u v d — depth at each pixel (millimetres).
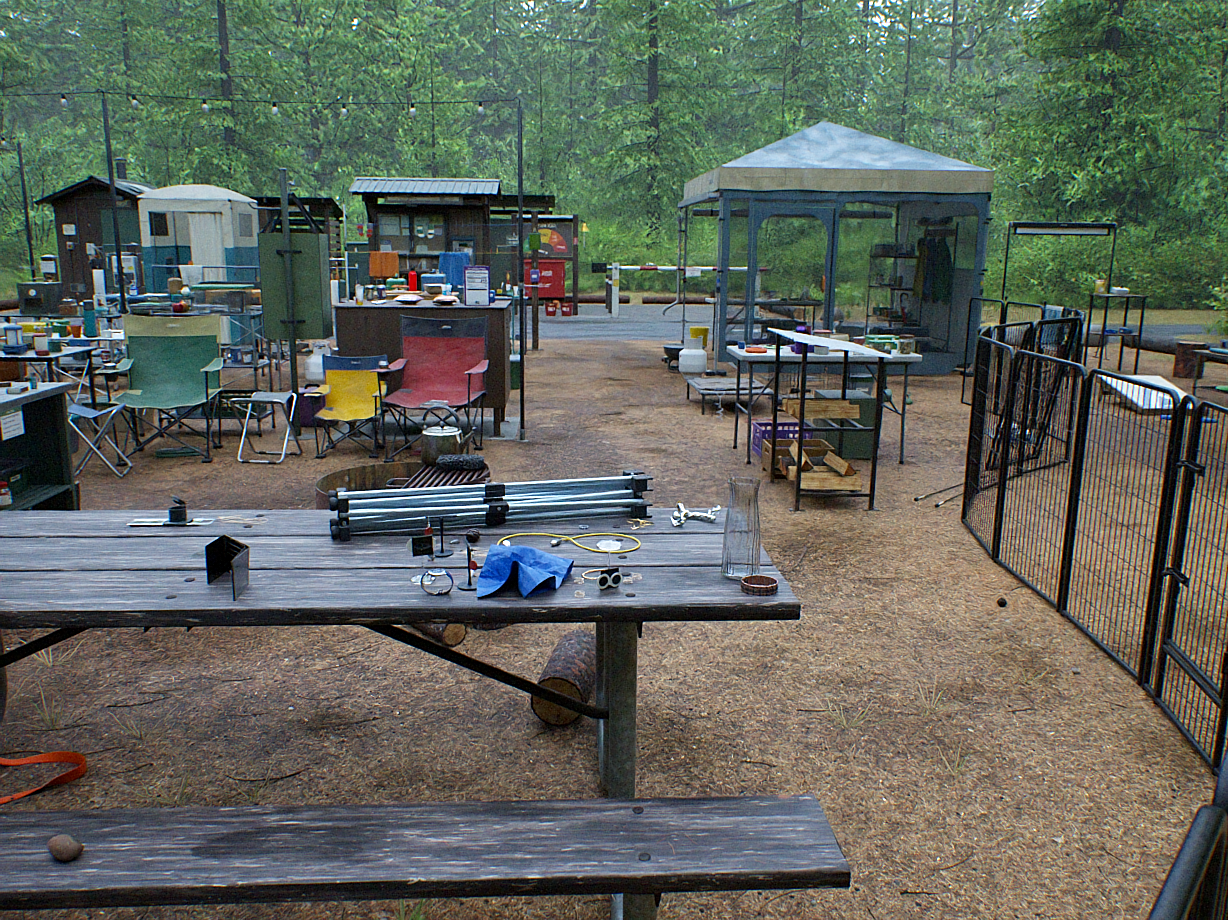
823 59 32471
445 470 4964
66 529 2359
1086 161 22397
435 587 1990
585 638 3279
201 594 1936
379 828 1716
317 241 7184
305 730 2978
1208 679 2844
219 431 7017
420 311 7254
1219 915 961
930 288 11203
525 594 1924
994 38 37092
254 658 3485
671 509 2600
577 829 1720
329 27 31634
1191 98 22542
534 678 3353
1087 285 21089
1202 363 11443
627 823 1740
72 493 4824
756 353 6590
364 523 2327
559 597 1942
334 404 7049
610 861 1632
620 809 1783
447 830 1712
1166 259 21663
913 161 11248
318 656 3506
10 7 39114
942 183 10947
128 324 6840
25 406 4759
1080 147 22740
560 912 2181
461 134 33272
